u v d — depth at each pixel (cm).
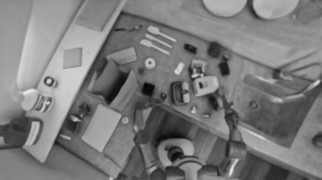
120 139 134.5
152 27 139.0
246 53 112.4
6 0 61.8
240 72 116.7
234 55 119.5
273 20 65.1
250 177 176.0
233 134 73.5
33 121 89.5
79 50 98.0
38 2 75.9
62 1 88.9
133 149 219.4
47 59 101.0
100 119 139.0
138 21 144.7
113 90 141.5
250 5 68.5
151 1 115.9
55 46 102.0
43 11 81.3
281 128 109.9
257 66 113.4
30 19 76.9
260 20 66.5
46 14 84.0
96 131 138.4
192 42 129.9
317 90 101.5
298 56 90.6
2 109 85.6
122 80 140.5
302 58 90.7
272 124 119.1
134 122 111.2
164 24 137.4
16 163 86.8
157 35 138.4
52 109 98.0
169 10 115.9
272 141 104.0
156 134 214.6
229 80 118.4
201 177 43.9
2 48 70.8
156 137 214.1
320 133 98.3
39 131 95.0
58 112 96.7
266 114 121.4
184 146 179.7
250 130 109.1
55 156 122.8
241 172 179.6
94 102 144.5
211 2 71.9
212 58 124.0
